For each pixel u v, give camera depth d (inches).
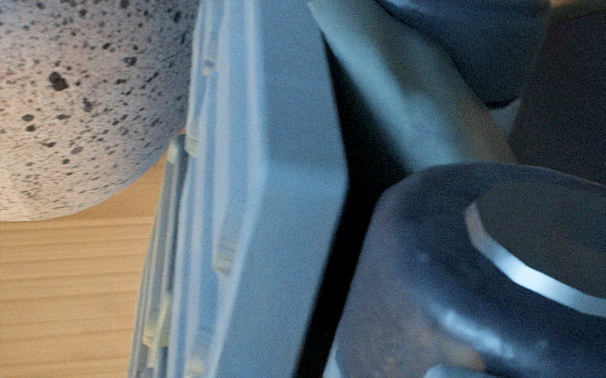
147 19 5.22
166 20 5.31
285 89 2.00
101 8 5.03
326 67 2.14
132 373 3.91
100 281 10.67
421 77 2.27
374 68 2.18
